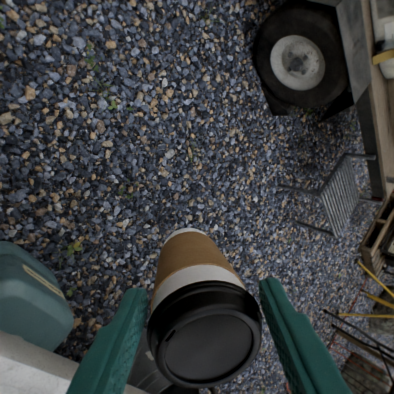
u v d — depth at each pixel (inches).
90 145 38.47
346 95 50.82
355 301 120.19
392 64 45.80
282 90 53.44
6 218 34.01
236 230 61.41
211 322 5.41
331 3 36.08
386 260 111.44
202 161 49.43
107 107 38.48
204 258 6.71
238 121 54.96
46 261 37.76
